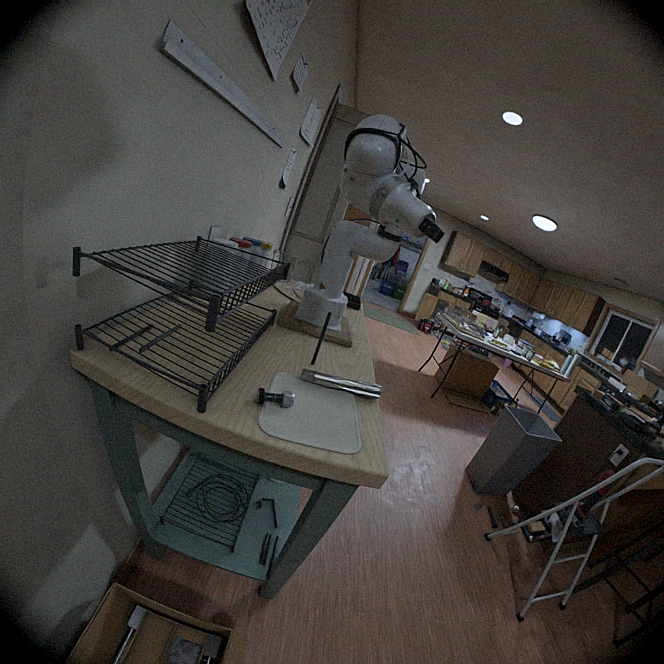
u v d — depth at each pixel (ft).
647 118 1.844
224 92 1.327
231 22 0.961
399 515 3.823
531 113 3.511
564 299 13.533
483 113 4.383
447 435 6.562
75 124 0.573
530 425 5.044
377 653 1.675
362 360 2.062
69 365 0.985
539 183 6.153
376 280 31.185
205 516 2.163
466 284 17.939
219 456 1.180
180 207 1.608
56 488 0.890
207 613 1.663
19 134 0.394
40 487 0.773
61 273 0.813
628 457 2.555
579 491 3.279
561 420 4.444
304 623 1.890
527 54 2.215
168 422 1.127
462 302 16.340
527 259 16.933
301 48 1.928
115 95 0.665
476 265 16.423
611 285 10.521
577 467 3.570
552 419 9.882
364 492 4.140
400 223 1.101
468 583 2.685
